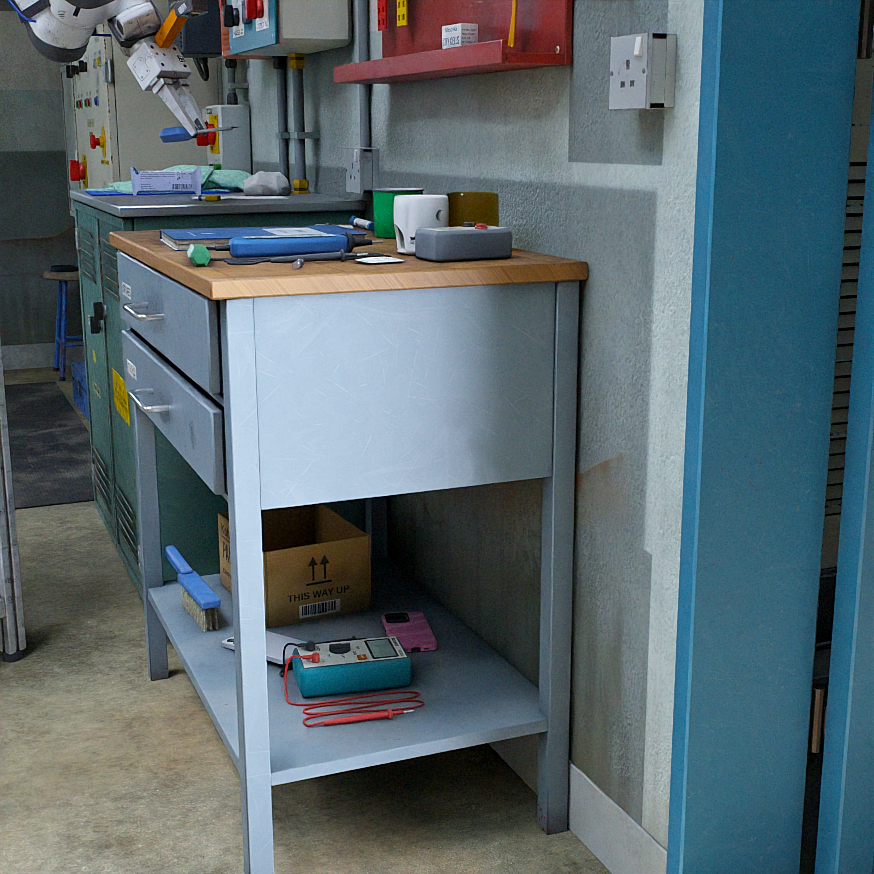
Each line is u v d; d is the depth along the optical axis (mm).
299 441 1616
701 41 1423
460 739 1804
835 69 1449
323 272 1587
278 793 2020
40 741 2196
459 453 1706
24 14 2246
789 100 1434
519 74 1850
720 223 1434
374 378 1636
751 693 1600
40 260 5633
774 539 1561
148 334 1994
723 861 1643
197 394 1701
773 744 1633
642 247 1579
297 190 2793
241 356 1559
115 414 2729
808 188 1470
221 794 2018
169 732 2227
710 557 1530
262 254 1770
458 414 1693
